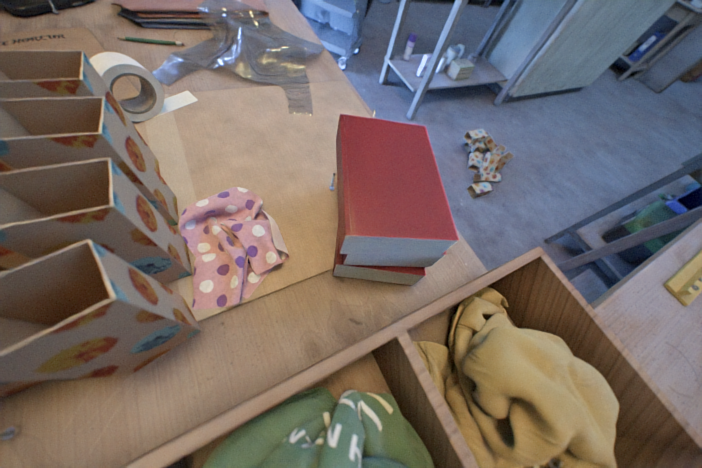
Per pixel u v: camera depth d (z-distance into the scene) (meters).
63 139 0.211
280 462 0.184
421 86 1.757
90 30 0.527
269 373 0.295
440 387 0.292
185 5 0.580
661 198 1.770
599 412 0.232
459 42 2.927
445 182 1.700
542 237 1.631
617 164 2.281
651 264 0.432
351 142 0.312
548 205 1.802
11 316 0.179
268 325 0.319
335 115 0.545
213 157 0.425
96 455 0.236
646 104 3.160
